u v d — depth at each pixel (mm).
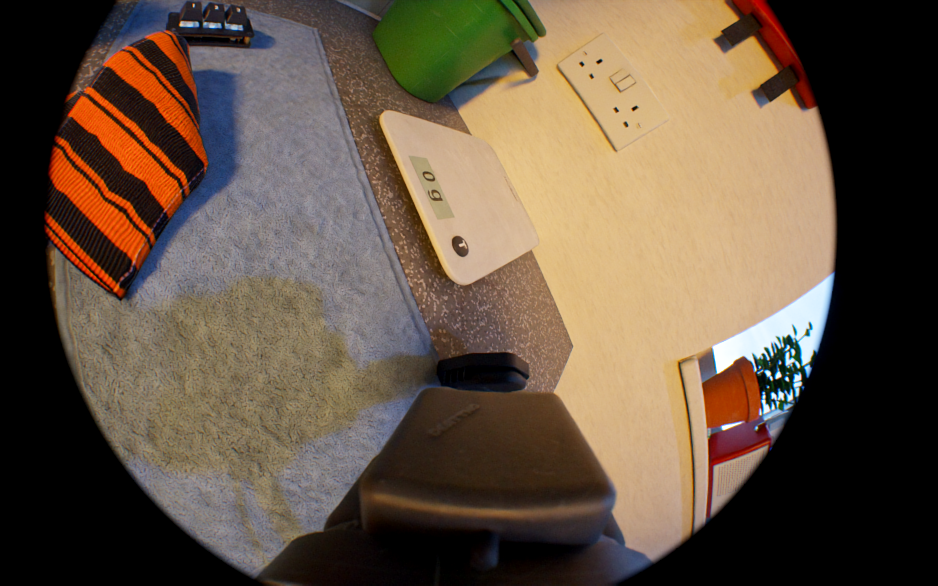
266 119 150
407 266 191
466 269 209
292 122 166
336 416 106
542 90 338
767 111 152
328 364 118
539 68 334
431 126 279
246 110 140
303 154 163
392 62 306
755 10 106
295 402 97
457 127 381
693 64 206
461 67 296
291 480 74
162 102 73
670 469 234
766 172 168
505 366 139
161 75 71
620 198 297
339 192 173
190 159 89
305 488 76
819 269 113
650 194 272
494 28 244
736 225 203
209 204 105
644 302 285
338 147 189
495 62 372
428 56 277
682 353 250
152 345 62
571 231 341
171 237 85
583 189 325
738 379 207
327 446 95
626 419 295
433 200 218
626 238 297
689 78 215
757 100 159
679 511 197
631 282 296
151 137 70
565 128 328
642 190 278
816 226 118
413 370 151
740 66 163
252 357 93
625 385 300
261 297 109
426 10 260
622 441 295
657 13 216
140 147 67
